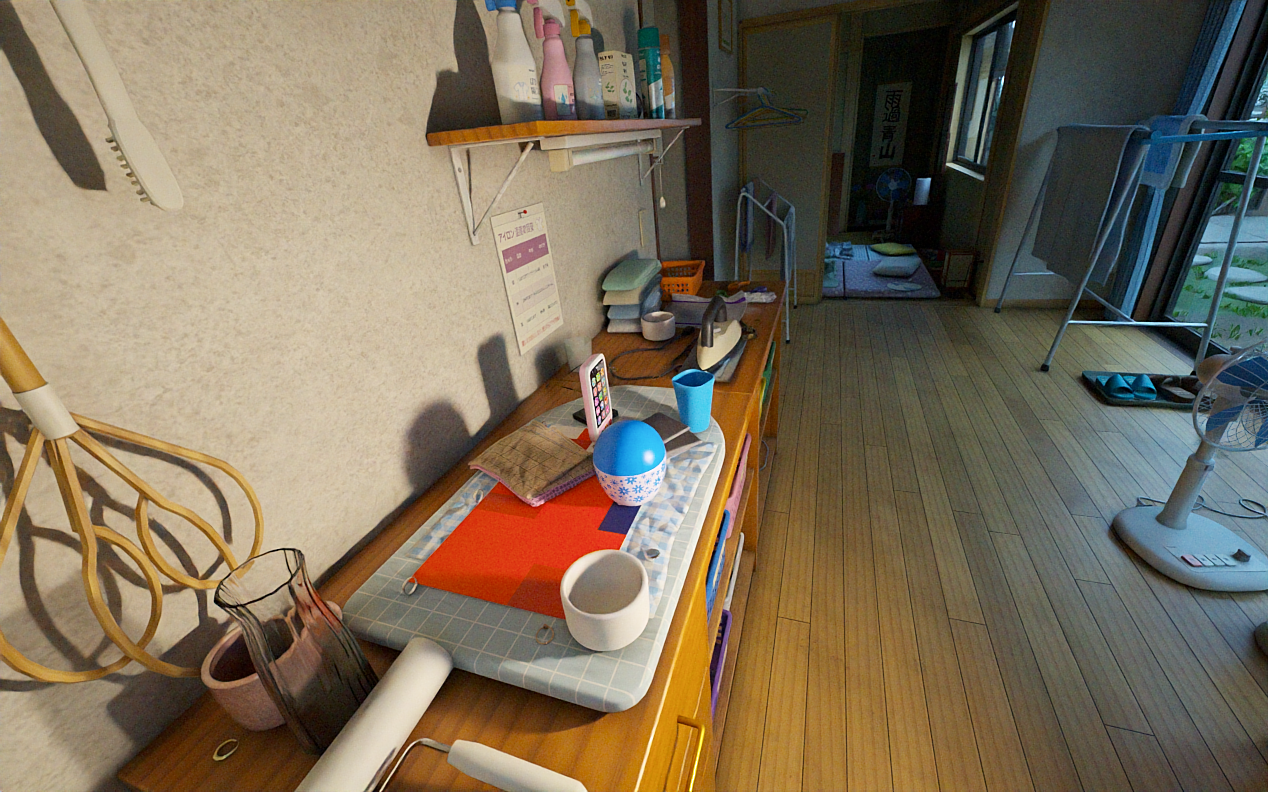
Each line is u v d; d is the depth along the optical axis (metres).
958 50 4.735
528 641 0.553
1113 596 1.408
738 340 1.291
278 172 0.608
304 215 0.642
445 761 0.481
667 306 1.676
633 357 1.318
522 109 0.850
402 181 0.785
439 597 0.619
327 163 0.666
